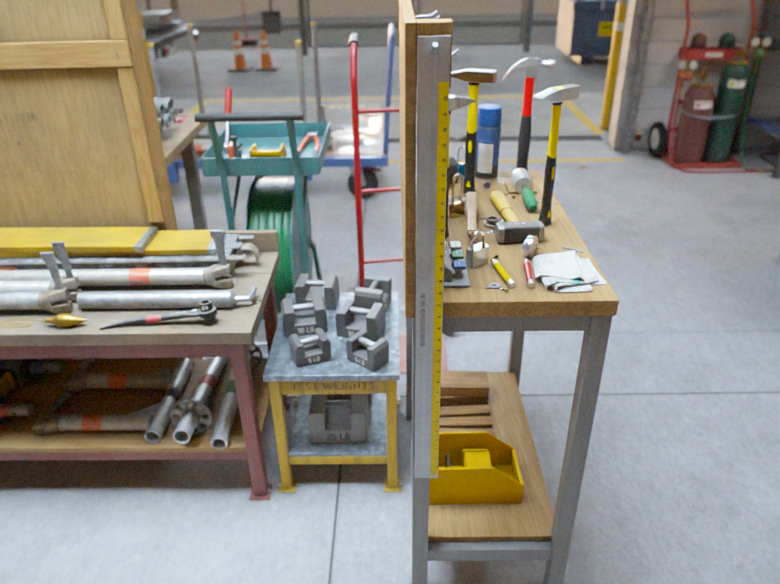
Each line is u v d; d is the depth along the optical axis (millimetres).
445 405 2048
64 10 1766
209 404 2079
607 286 1280
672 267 3284
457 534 1617
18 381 2157
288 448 1965
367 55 8946
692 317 2864
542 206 1518
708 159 4663
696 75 4406
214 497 1998
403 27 1079
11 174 2000
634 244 3527
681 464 2085
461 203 1585
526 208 1640
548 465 2094
